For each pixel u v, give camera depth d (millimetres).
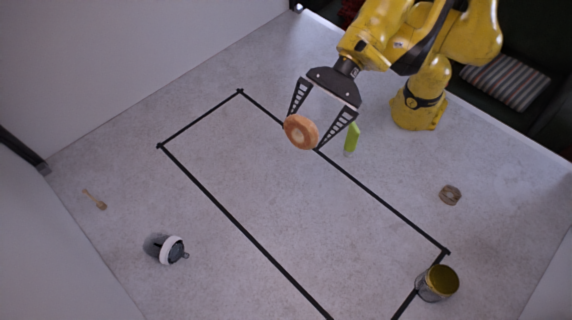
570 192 994
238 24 1304
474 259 889
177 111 1159
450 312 820
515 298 838
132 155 1063
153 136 1102
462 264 882
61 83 945
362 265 881
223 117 1145
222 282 857
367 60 610
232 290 847
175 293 843
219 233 927
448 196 987
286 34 1378
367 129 1118
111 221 945
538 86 1599
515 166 1042
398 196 987
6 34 783
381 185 1006
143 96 1182
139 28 1015
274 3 1379
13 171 792
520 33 1725
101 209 956
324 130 1116
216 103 1179
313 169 1036
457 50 829
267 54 1314
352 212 960
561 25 1603
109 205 971
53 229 722
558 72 1723
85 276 672
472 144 1086
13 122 915
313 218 950
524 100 1552
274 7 1394
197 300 835
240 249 903
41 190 879
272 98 1191
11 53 813
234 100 1186
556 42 1646
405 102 1057
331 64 1284
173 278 863
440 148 1078
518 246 908
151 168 1037
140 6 975
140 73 1115
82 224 940
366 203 975
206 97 1194
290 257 892
